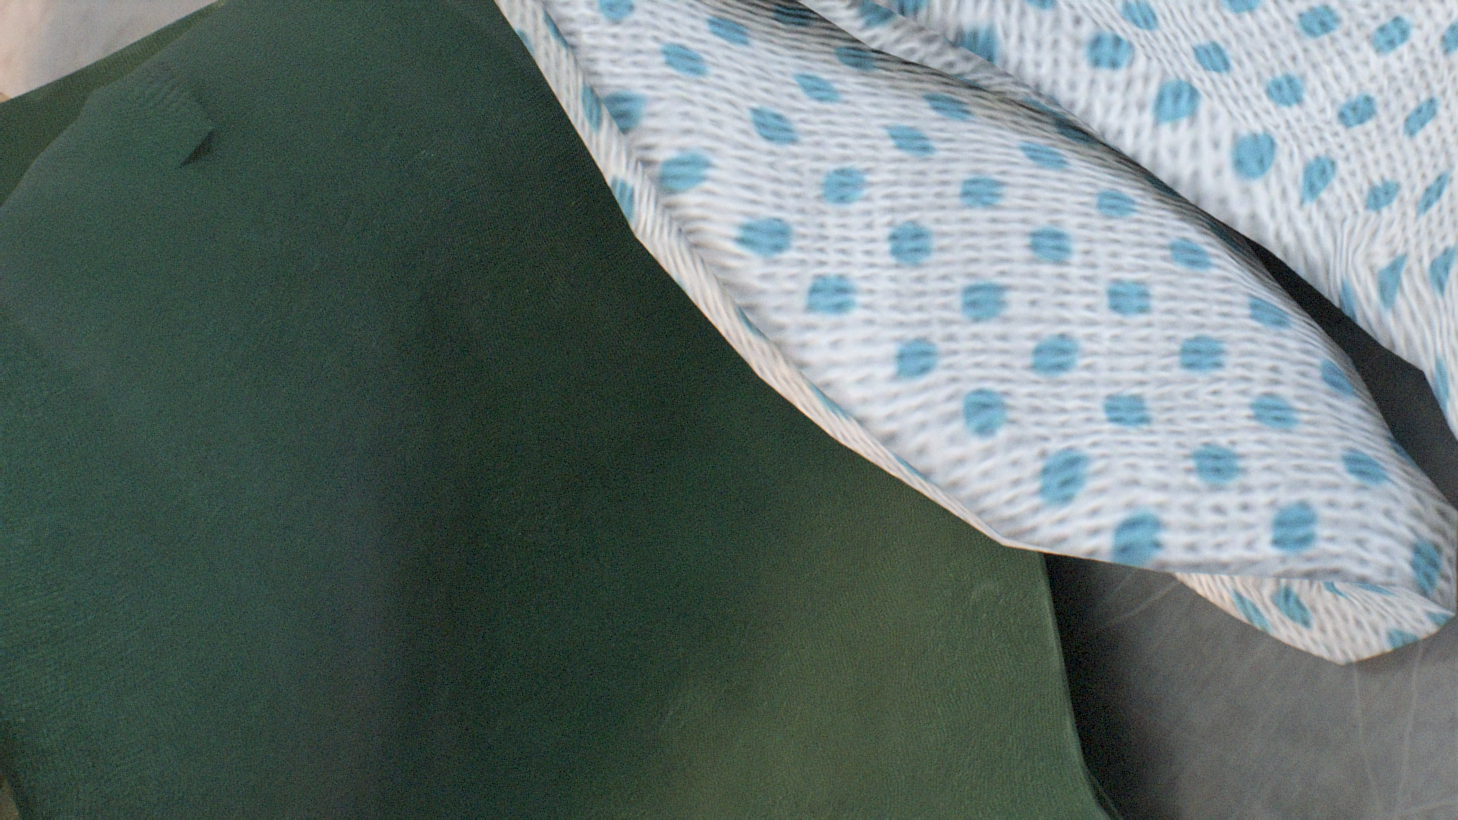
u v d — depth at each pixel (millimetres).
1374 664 240
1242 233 238
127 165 253
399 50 277
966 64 241
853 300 223
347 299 260
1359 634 237
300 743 245
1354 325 252
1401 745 236
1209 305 231
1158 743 251
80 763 226
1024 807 248
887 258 227
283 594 243
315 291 257
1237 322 231
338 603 251
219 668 235
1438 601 223
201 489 237
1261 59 246
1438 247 221
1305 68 245
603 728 286
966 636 261
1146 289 230
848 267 225
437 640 277
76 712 225
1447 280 217
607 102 230
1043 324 225
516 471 279
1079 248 232
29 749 225
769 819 271
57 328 233
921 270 227
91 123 258
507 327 276
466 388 272
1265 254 260
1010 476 217
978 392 220
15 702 224
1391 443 229
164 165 254
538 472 281
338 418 254
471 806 284
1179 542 217
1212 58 247
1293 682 245
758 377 292
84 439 229
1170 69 243
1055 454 217
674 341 290
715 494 289
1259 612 244
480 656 283
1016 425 219
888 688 266
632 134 229
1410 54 241
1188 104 241
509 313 277
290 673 243
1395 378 248
